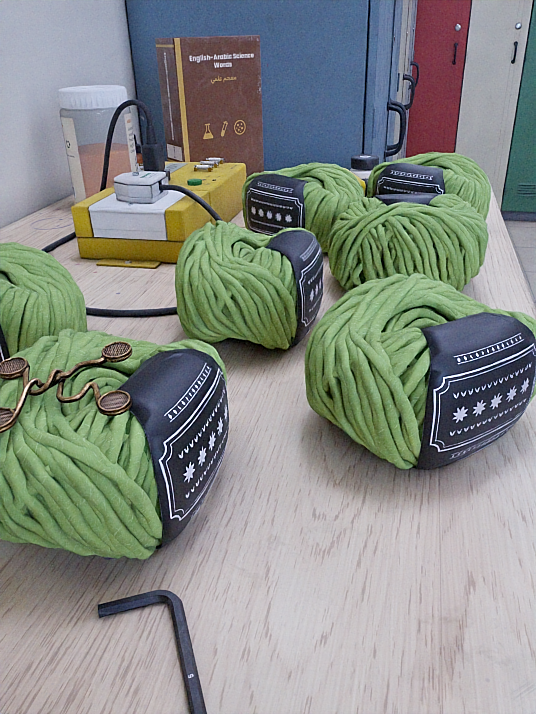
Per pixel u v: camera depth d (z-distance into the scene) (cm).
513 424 36.6
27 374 29.0
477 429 33.5
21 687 24.1
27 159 86.6
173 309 55.2
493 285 59.7
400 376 31.6
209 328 45.5
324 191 64.9
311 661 24.8
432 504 32.7
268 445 37.7
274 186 66.6
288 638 25.8
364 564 29.2
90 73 100.9
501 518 31.7
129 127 85.6
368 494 33.6
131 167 87.4
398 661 24.7
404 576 28.5
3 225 82.8
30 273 45.5
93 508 25.7
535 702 23.1
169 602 27.1
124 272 65.5
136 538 27.4
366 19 102.5
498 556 29.4
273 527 31.5
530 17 335.1
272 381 44.5
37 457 25.7
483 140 367.4
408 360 31.0
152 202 66.8
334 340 34.4
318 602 27.3
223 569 29.1
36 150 88.5
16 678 24.5
